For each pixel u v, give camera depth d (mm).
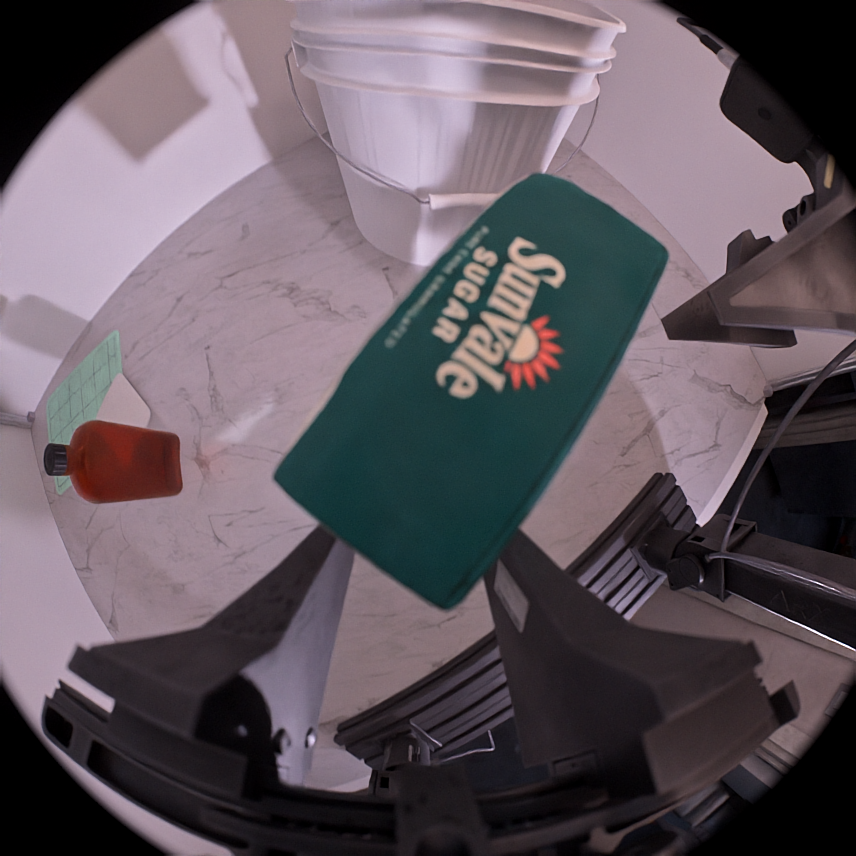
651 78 214
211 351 391
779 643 394
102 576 346
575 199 53
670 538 304
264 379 391
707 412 416
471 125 180
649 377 415
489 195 264
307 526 376
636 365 415
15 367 261
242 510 374
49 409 362
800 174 132
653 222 450
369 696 356
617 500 396
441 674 349
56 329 318
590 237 52
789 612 121
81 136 118
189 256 404
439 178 246
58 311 300
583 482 396
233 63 195
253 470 379
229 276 402
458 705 322
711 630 647
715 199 310
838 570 88
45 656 169
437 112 168
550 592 60
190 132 263
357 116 185
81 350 380
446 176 243
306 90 323
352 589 371
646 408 410
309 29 95
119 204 271
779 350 368
